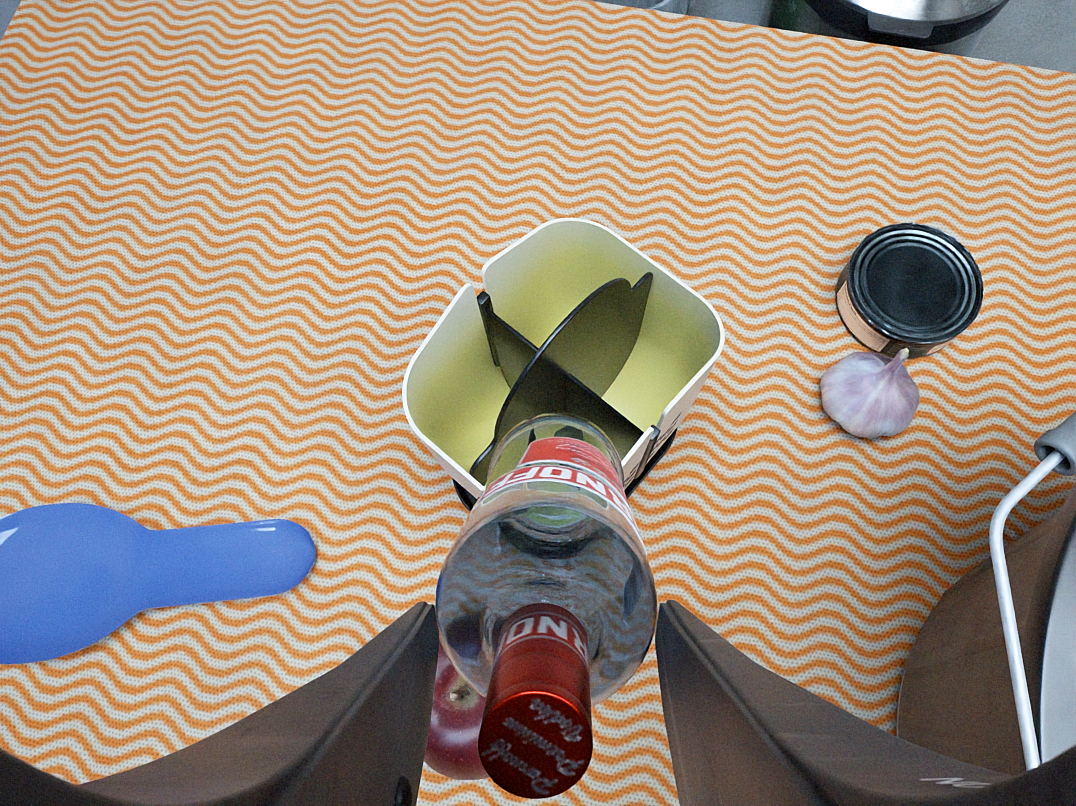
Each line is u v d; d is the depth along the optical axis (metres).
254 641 0.501
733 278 0.573
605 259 0.451
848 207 0.590
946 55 0.631
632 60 0.634
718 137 0.611
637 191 0.597
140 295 0.577
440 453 0.389
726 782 0.097
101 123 0.624
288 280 0.579
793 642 0.496
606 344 0.440
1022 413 0.539
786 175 0.599
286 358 0.560
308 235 0.590
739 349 0.556
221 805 0.059
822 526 0.517
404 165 0.607
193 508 0.528
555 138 0.613
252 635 0.502
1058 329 0.557
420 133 0.616
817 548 0.513
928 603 0.501
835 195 0.593
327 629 0.502
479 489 0.386
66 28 0.653
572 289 0.492
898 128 0.610
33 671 0.497
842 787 0.064
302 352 0.561
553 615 0.129
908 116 0.614
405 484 0.530
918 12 0.958
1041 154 0.601
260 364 0.559
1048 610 0.244
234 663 0.497
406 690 0.117
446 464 0.411
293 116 0.623
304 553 0.511
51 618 0.496
